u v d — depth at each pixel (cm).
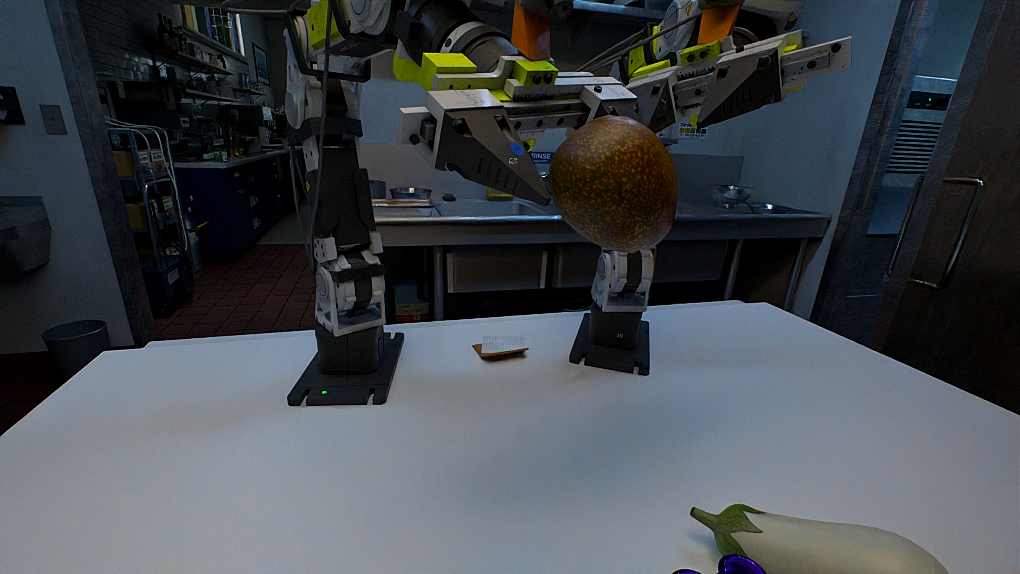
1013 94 101.9
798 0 39.0
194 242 382.5
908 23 187.7
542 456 51.8
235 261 423.0
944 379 131.8
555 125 32.5
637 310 75.6
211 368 67.3
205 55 495.7
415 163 227.0
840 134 218.4
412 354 74.1
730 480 49.4
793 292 241.2
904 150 249.1
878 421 61.3
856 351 82.2
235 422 55.4
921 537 43.1
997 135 104.9
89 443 50.8
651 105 36.6
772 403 64.5
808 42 232.2
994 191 110.9
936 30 287.6
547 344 79.7
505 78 30.2
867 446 56.0
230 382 63.9
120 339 224.5
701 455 53.1
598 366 72.2
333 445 52.2
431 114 26.5
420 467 49.3
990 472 52.4
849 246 220.4
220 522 41.5
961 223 111.6
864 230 219.4
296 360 70.6
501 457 51.4
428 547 39.9
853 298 239.9
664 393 65.9
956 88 101.7
